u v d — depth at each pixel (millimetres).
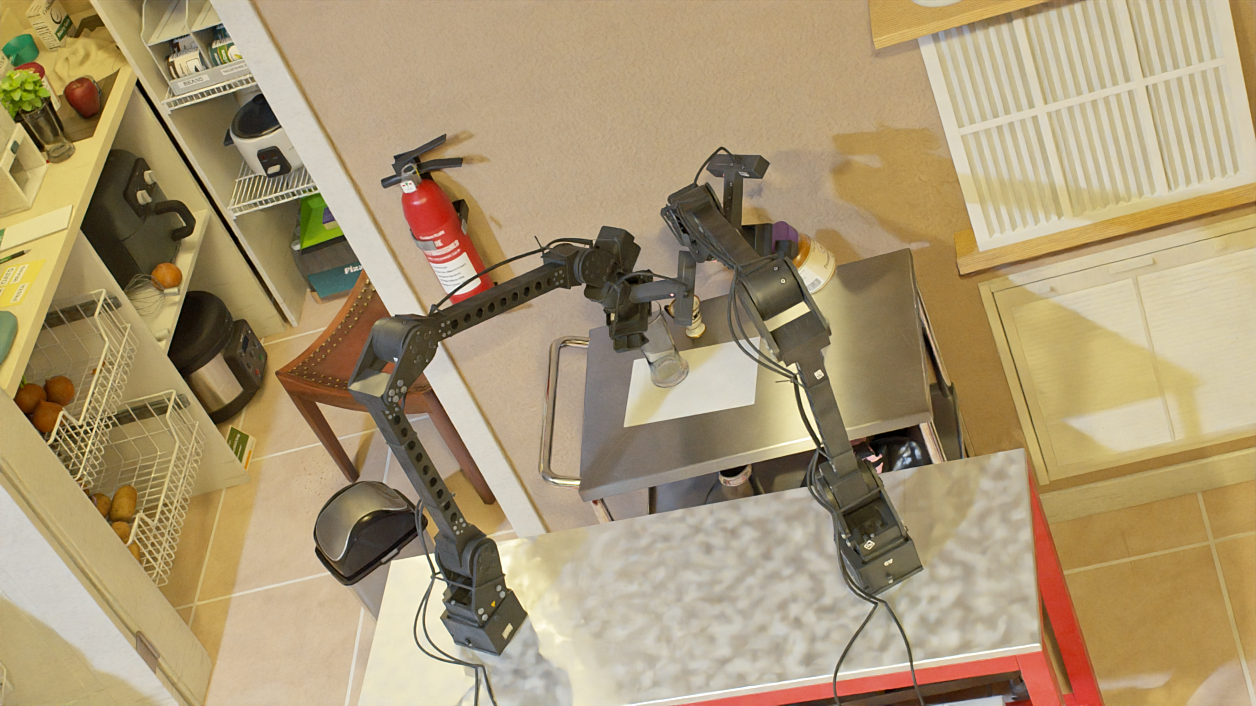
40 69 4817
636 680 2961
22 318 4201
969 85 3268
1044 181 3367
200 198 5163
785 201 3480
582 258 3113
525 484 3977
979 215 3401
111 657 4244
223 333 5150
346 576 4202
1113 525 3943
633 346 3278
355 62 3305
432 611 3224
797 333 2603
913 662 2804
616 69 3302
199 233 5107
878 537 2867
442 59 3297
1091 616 3798
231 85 5414
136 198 4885
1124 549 3889
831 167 3427
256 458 5095
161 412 4838
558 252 3110
